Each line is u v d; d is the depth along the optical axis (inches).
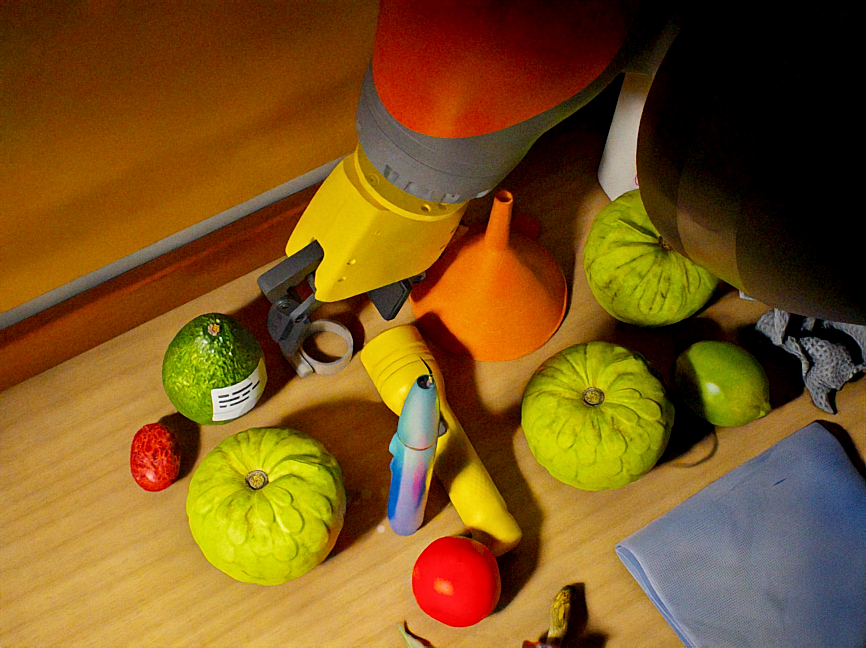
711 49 23.93
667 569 37.03
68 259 36.32
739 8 24.19
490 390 40.07
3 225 33.90
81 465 37.92
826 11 23.71
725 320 41.93
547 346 40.99
